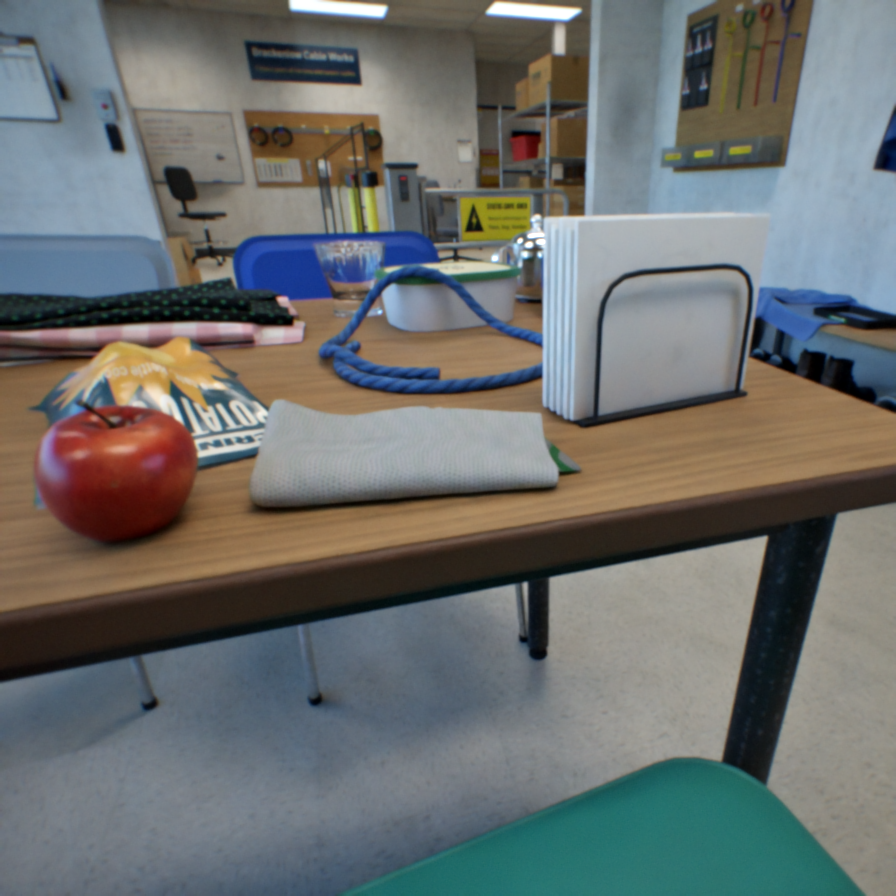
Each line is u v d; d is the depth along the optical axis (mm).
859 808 947
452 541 282
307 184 9160
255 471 301
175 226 8900
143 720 1110
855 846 893
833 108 2390
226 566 261
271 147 8826
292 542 278
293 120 8767
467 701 1147
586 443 384
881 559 1579
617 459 362
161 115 8306
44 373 538
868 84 2232
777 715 510
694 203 3350
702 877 414
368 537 282
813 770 1008
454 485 311
